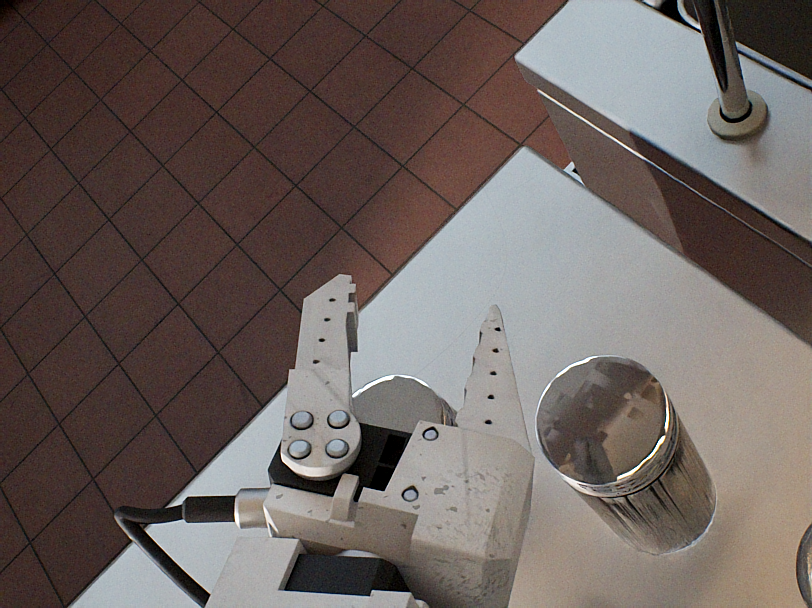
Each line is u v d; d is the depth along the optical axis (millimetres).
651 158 633
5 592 1697
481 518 255
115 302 1897
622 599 443
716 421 461
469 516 256
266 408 568
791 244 565
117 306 1890
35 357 1919
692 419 466
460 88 1783
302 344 312
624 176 706
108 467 1727
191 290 1831
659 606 436
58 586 1658
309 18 2031
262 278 1774
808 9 761
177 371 1759
